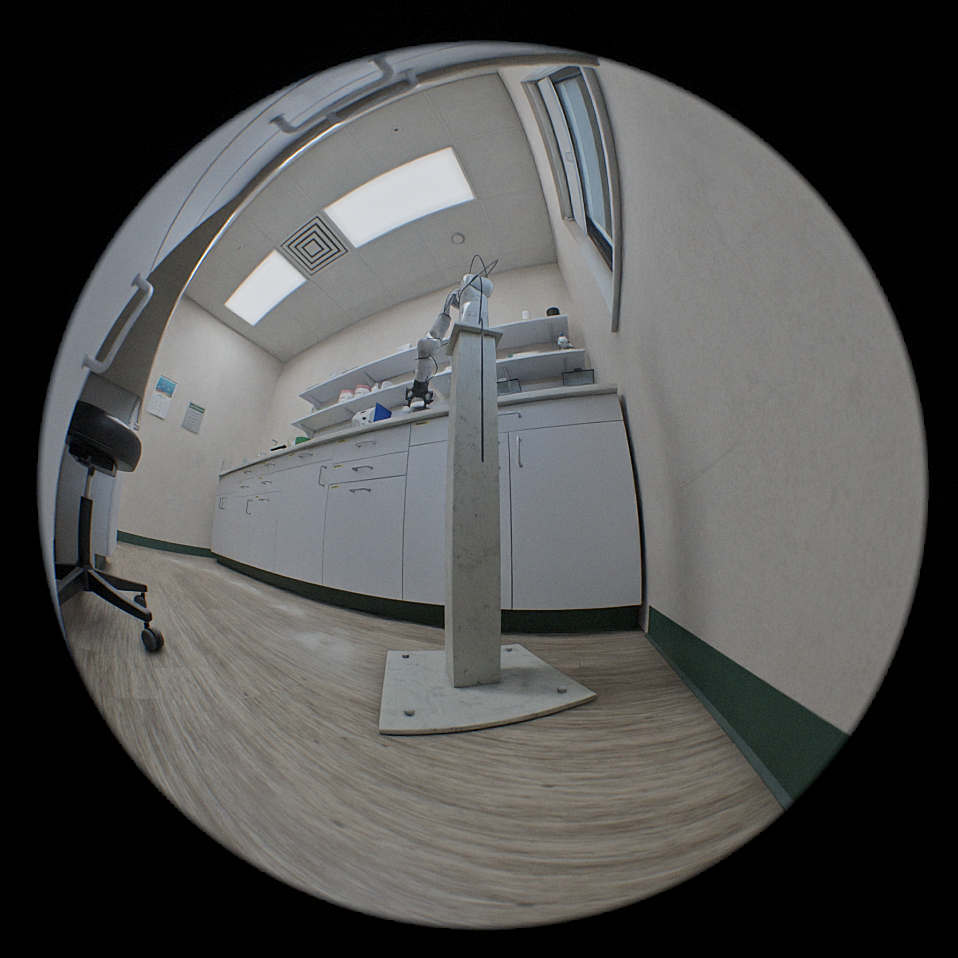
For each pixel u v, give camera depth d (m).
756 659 0.172
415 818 0.119
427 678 0.487
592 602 0.795
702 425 0.368
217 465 2.164
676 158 0.095
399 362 1.952
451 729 0.307
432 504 1.056
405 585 1.011
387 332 2.353
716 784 0.075
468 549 0.530
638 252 0.400
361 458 1.238
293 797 0.094
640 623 0.791
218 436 2.168
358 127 0.481
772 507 0.195
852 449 0.065
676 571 0.516
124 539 0.885
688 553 0.455
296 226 1.230
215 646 0.367
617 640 0.692
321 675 0.434
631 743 0.224
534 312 1.861
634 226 0.351
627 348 0.733
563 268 1.698
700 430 0.378
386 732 0.279
